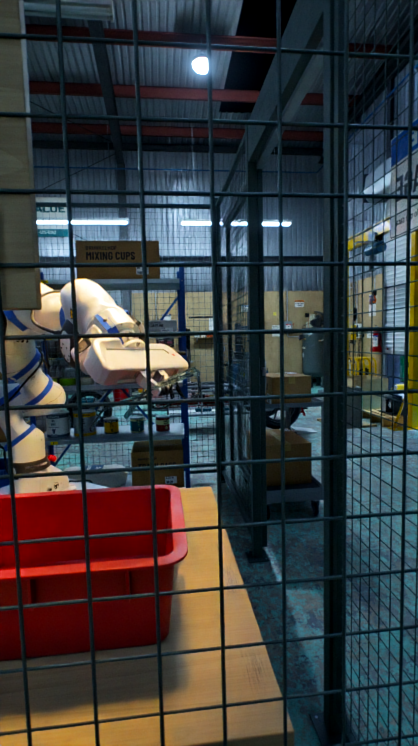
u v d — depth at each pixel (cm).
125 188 997.9
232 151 1028.6
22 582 48.2
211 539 79.2
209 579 66.1
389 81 751.7
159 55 735.3
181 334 31.0
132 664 49.1
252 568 233.7
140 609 50.6
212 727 40.9
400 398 593.6
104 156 1003.8
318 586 215.4
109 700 44.3
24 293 29.7
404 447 33.6
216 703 43.6
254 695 44.5
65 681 46.9
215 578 66.3
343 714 35.0
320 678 157.6
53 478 140.7
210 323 1058.7
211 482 374.6
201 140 1003.8
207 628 54.9
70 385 315.0
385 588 212.3
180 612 58.3
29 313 97.5
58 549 71.1
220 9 645.2
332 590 130.0
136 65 28.7
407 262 32.3
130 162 1009.8
